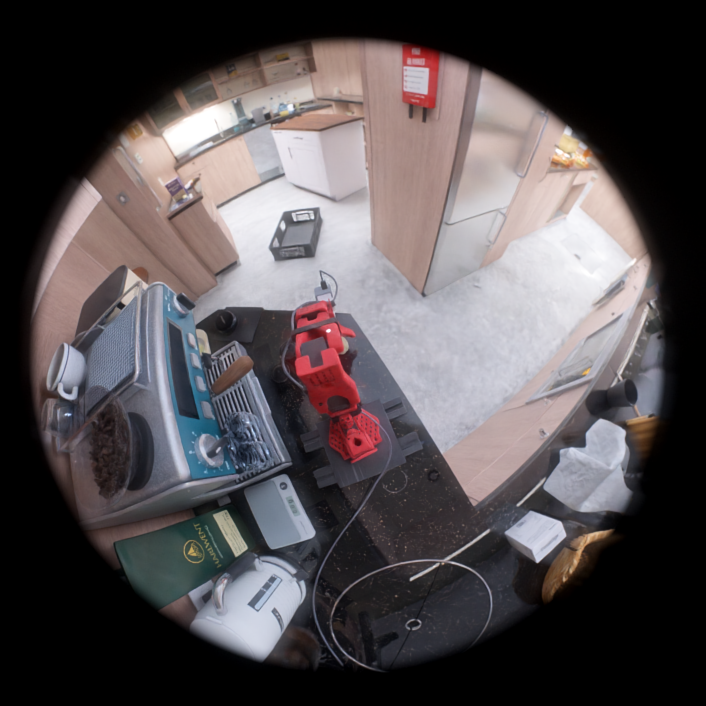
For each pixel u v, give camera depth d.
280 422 0.524
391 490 0.442
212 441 0.242
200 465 0.209
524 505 0.376
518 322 1.487
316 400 0.310
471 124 0.493
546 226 1.880
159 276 1.455
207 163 1.947
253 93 1.657
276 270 1.914
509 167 0.735
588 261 1.654
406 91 0.535
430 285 1.464
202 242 1.613
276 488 0.447
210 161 1.947
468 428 1.269
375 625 0.306
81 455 0.191
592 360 0.604
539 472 0.398
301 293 1.775
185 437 0.211
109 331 0.251
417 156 0.829
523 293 1.573
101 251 0.954
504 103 0.410
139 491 0.170
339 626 0.311
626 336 0.472
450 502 0.413
